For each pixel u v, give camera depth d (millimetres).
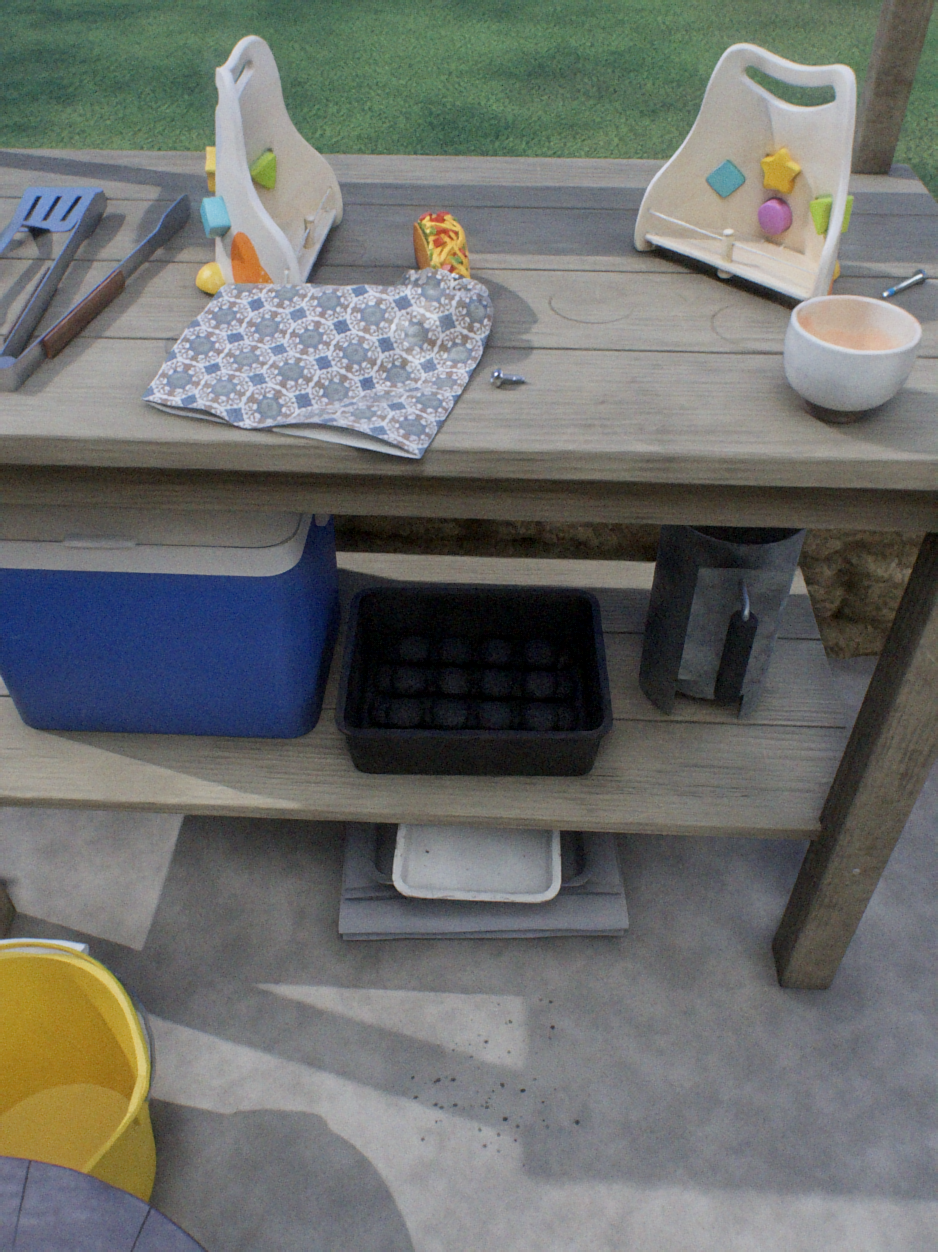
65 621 1092
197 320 797
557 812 1132
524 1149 1124
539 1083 1176
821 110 834
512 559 1454
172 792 1152
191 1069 1190
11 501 842
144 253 940
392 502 824
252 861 1397
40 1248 605
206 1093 1169
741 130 895
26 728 1222
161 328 858
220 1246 1056
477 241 988
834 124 824
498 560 1452
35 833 1430
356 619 1236
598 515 822
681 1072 1186
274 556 1020
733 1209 1080
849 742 1036
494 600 1277
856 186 1093
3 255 965
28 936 1314
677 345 837
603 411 762
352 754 1152
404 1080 1179
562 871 1311
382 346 791
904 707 924
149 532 1004
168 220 980
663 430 743
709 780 1165
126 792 1152
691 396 778
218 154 837
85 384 791
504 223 1020
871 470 725
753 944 1306
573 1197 1088
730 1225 1069
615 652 1316
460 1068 1189
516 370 807
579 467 735
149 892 1362
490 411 762
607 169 1130
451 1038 1215
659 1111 1154
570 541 1556
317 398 768
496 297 900
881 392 711
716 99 880
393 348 794
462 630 1307
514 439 735
